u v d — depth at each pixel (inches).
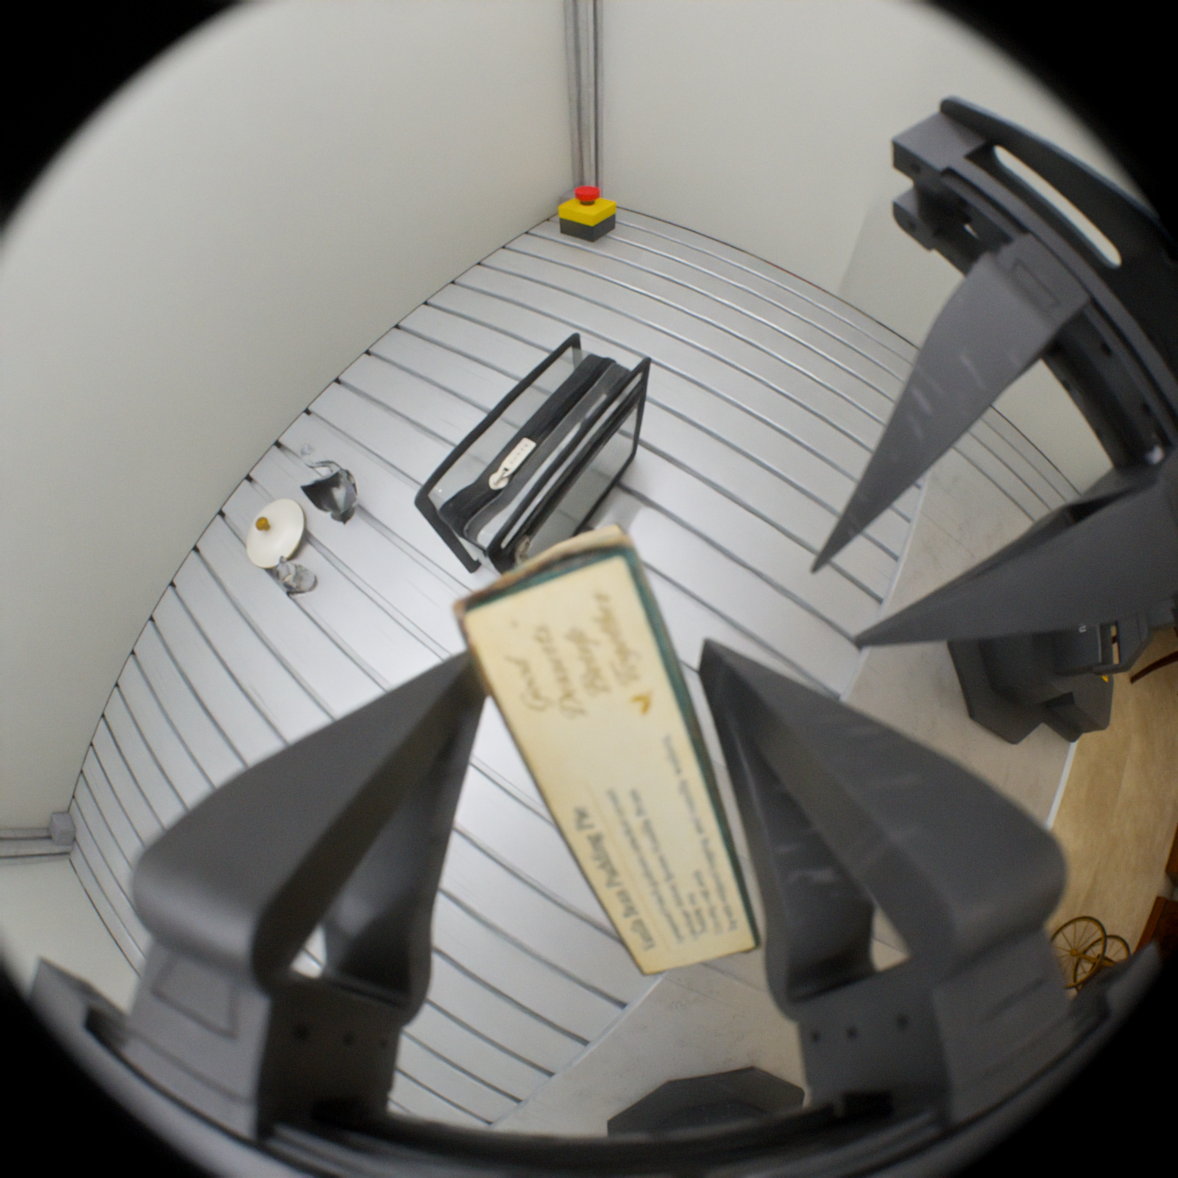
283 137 8.35
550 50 12.27
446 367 19.39
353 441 18.86
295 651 15.52
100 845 12.40
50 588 9.97
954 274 14.60
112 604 13.60
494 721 14.72
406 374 19.40
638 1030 10.79
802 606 16.12
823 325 20.24
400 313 20.35
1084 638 9.46
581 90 15.52
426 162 14.27
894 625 3.14
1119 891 31.51
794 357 19.35
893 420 2.70
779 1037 10.30
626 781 3.07
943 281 15.44
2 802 7.84
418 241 17.76
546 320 20.18
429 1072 10.44
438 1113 9.64
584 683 2.96
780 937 2.16
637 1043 10.60
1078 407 2.32
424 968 2.24
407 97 10.52
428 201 16.26
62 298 5.48
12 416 5.77
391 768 2.09
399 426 18.41
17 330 4.41
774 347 19.54
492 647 2.98
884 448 2.83
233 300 12.05
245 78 5.03
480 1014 11.47
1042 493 17.19
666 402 18.40
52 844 10.63
